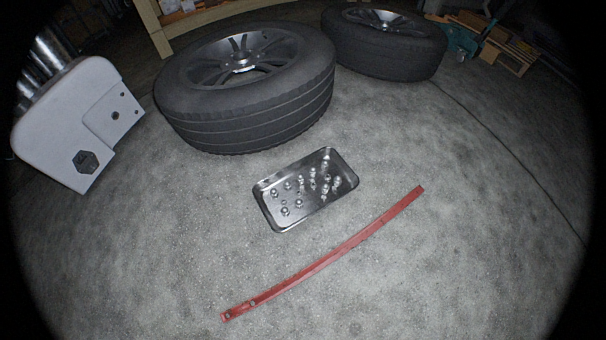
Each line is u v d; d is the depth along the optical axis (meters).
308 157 0.518
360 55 0.680
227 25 1.237
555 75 1.030
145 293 0.373
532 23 1.169
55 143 0.361
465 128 0.609
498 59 0.964
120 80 0.500
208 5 0.981
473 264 0.376
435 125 0.616
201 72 0.645
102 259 0.409
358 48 0.665
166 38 0.951
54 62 0.425
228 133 0.466
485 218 0.433
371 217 0.465
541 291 0.296
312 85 0.463
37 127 0.297
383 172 0.527
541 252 0.351
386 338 0.321
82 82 0.381
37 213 0.484
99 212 0.490
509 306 0.302
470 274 0.365
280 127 0.501
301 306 0.370
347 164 0.496
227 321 0.347
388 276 0.391
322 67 0.470
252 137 0.494
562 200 0.421
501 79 0.833
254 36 0.682
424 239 0.426
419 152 0.558
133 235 0.453
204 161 0.572
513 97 0.740
